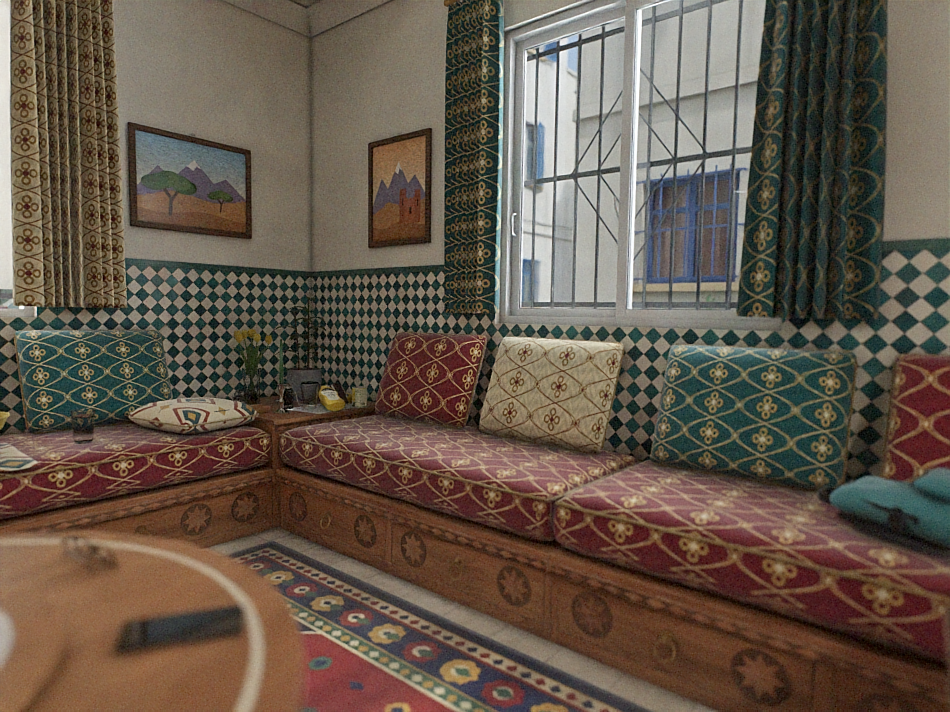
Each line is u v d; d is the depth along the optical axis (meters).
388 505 2.251
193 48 3.024
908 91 1.762
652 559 1.604
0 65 2.416
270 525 2.748
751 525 1.519
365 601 2.065
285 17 3.374
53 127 2.436
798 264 1.930
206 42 3.072
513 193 2.755
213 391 3.208
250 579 0.965
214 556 1.052
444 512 2.118
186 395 3.098
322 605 2.032
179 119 2.992
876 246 1.770
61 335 2.558
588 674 1.674
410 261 3.101
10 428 2.535
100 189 2.589
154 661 0.737
